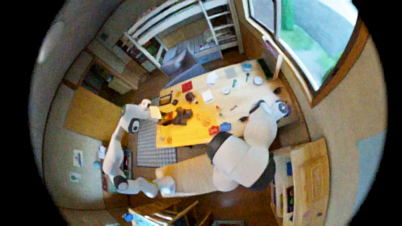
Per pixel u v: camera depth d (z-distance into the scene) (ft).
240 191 4.053
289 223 1.232
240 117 3.030
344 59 0.490
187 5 3.956
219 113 3.083
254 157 0.740
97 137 5.229
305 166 1.164
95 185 3.513
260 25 3.077
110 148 1.377
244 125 2.902
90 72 9.851
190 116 3.428
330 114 1.067
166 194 2.969
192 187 2.826
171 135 3.645
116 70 8.041
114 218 2.626
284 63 2.414
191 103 3.849
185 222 2.866
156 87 9.254
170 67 6.105
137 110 1.725
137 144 7.506
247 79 3.409
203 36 7.635
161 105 4.322
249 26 3.774
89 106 4.925
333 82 0.842
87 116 4.648
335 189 0.572
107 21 4.095
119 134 1.704
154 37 7.584
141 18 4.086
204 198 4.435
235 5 3.835
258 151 0.787
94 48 4.979
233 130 2.964
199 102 3.739
